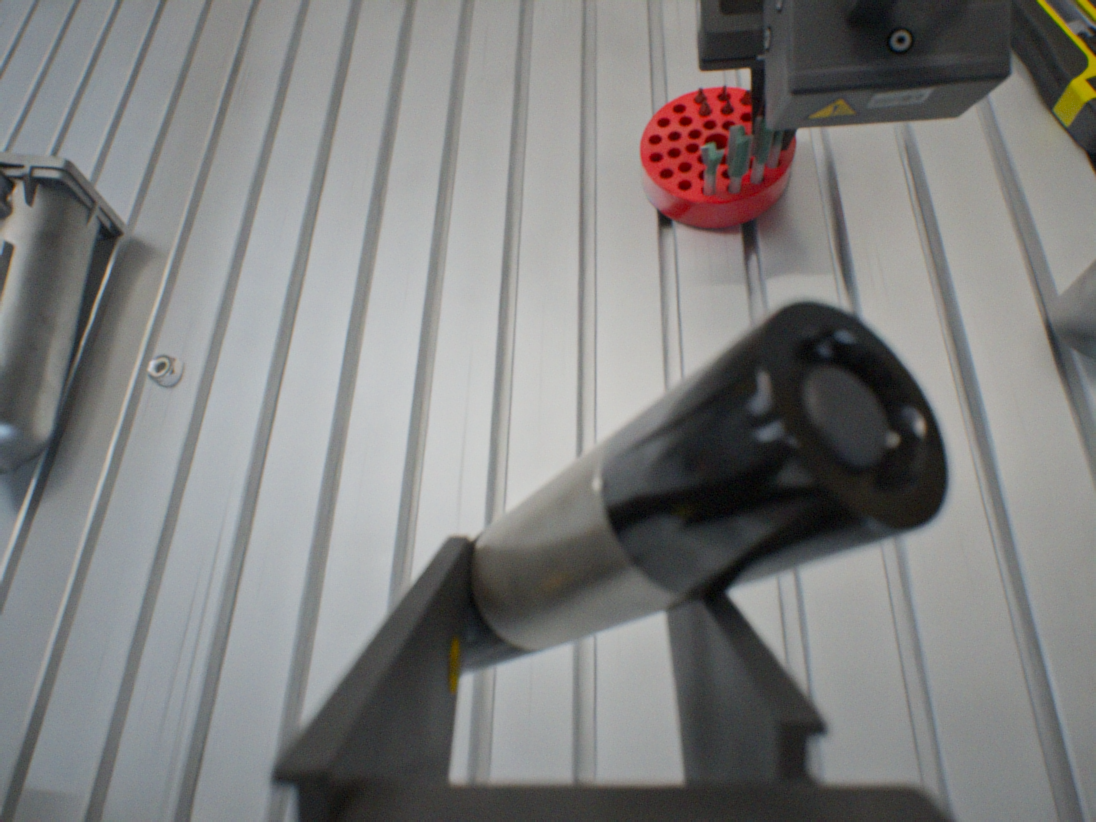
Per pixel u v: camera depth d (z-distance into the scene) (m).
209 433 0.390
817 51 0.204
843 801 0.056
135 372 0.419
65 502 0.388
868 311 0.351
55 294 0.395
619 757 0.287
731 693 0.076
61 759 0.328
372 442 0.370
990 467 0.314
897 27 0.202
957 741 0.269
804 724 0.059
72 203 0.412
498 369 0.378
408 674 0.080
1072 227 0.350
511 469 0.349
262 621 0.339
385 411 0.376
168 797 0.312
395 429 0.370
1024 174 0.368
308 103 0.493
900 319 0.346
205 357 0.415
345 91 0.492
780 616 0.299
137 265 0.456
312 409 0.385
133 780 0.318
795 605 0.311
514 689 0.305
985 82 0.202
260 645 0.334
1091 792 0.255
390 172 0.451
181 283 0.442
